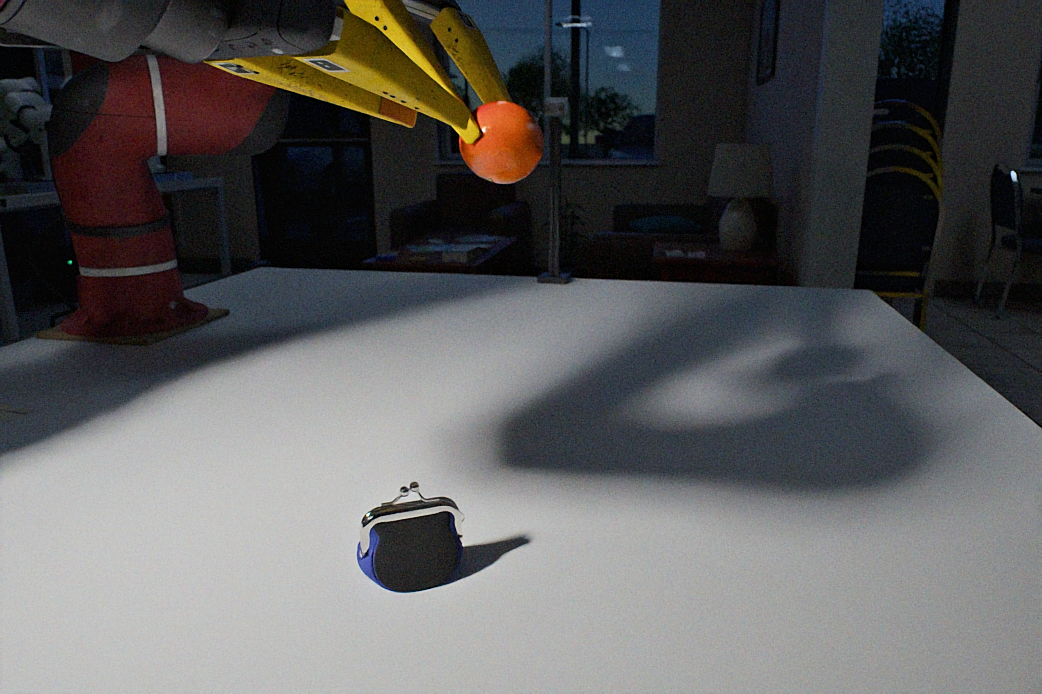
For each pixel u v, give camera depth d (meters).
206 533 0.517
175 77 0.943
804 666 0.383
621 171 5.040
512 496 0.574
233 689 0.367
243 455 0.648
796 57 2.902
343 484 0.594
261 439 0.684
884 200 2.828
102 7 0.280
